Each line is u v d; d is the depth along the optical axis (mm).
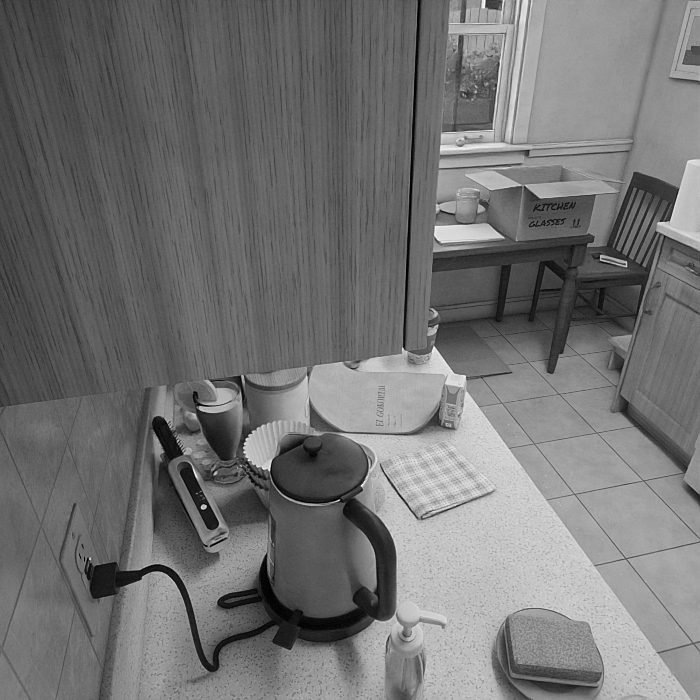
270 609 710
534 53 2704
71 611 499
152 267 341
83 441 598
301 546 643
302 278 368
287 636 659
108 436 704
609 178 2474
